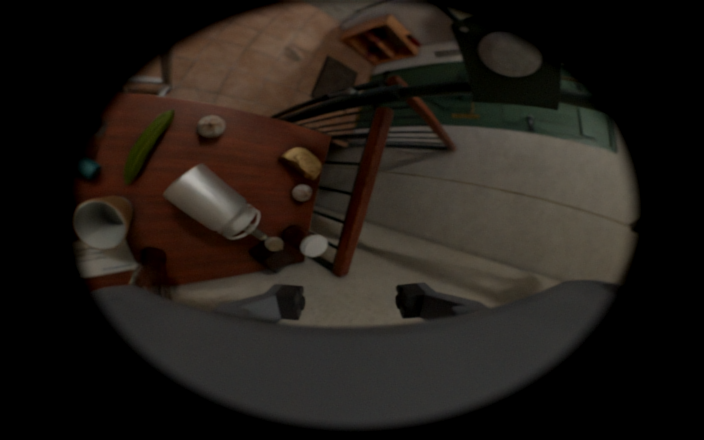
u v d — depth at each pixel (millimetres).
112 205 119
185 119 215
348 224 510
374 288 513
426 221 1190
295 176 469
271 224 468
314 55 879
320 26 690
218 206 238
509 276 676
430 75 1008
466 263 824
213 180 234
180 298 262
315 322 324
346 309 391
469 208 1002
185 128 225
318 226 1129
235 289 371
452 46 779
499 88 190
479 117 877
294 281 480
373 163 455
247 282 417
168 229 268
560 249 625
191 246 316
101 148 107
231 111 275
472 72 187
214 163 304
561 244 623
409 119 1204
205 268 353
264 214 442
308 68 929
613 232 378
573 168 549
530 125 662
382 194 1405
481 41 105
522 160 759
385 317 374
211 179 231
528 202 764
